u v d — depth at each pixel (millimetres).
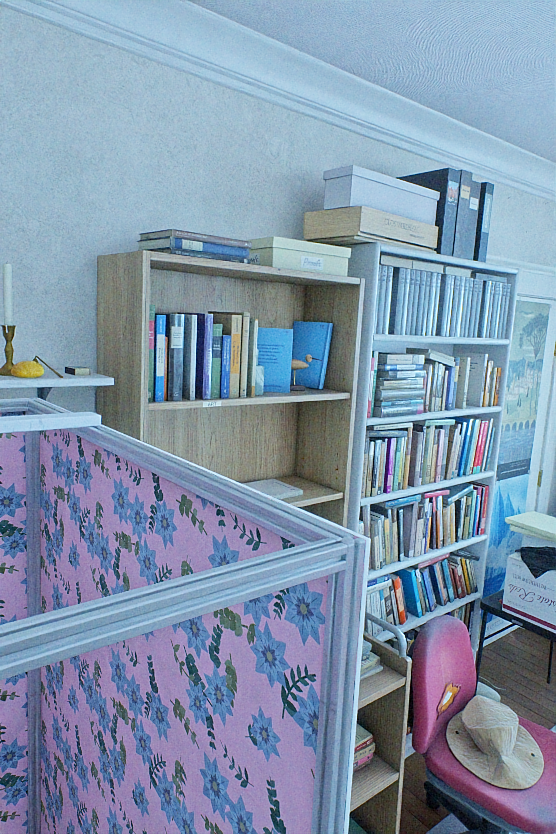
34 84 1507
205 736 671
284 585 411
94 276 1677
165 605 351
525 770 1919
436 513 2446
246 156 1935
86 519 922
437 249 2193
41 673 1152
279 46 1803
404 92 2133
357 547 456
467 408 2478
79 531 949
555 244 3293
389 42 1768
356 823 1927
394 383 2123
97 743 937
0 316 1538
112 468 833
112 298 1585
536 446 3528
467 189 2220
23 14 1469
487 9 1566
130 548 801
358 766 1808
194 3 1610
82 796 1004
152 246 1605
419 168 2480
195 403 1607
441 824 2244
